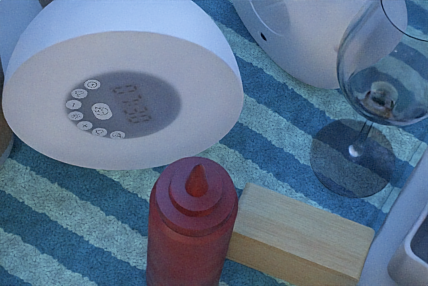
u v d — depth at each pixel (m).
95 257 0.755
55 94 0.694
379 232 0.785
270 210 0.716
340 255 0.706
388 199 0.793
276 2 0.761
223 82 0.697
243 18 0.834
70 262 0.752
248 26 0.834
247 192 0.721
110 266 0.753
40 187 0.776
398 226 0.788
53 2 0.689
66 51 0.655
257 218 0.713
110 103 0.708
